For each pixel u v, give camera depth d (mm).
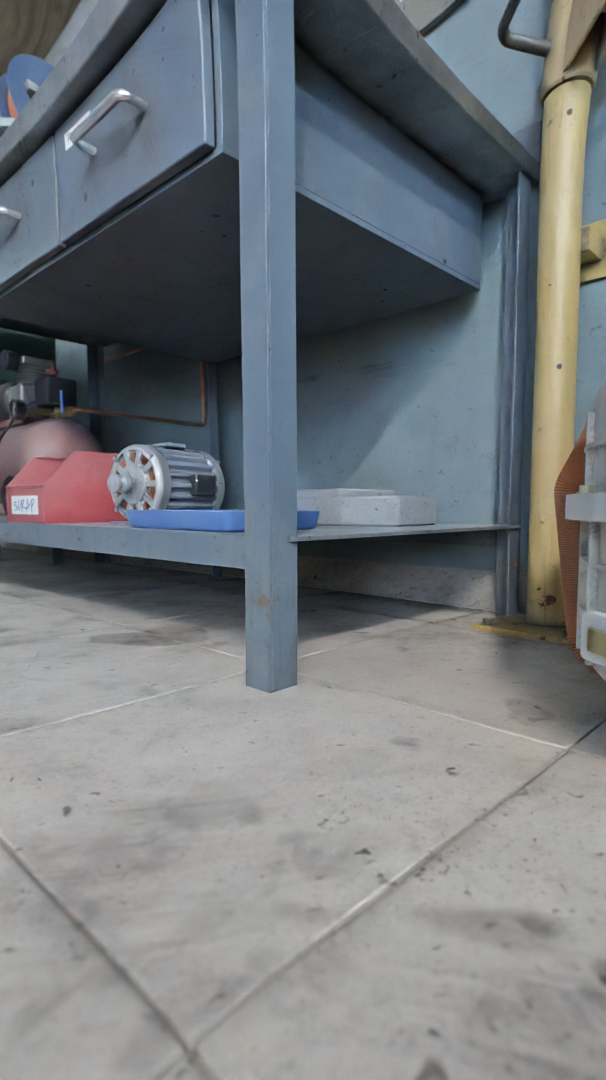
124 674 772
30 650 904
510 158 1026
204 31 694
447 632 1024
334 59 806
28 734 571
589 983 276
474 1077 234
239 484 1788
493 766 500
